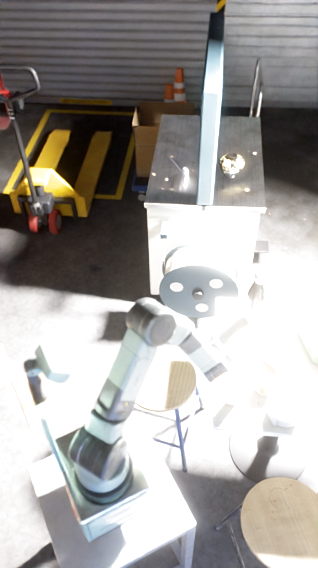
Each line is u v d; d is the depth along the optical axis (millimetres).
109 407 1210
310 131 4397
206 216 2479
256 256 3317
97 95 4746
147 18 4197
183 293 2578
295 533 1698
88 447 1235
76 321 2964
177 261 2515
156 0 4096
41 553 2103
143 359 1204
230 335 1944
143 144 3490
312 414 1705
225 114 4650
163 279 2516
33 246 3440
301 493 1789
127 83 4642
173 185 2547
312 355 1821
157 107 3630
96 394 2617
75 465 1303
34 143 4373
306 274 3190
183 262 2480
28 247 3434
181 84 4350
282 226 3523
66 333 2903
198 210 2445
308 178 3913
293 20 4144
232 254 2651
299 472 2303
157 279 2861
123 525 1513
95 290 3137
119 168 4082
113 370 1232
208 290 2539
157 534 1494
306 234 3457
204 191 2357
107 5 4157
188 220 2511
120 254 3364
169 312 1189
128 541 1482
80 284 3177
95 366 2738
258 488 1804
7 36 4444
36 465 1648
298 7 4069
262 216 3607
